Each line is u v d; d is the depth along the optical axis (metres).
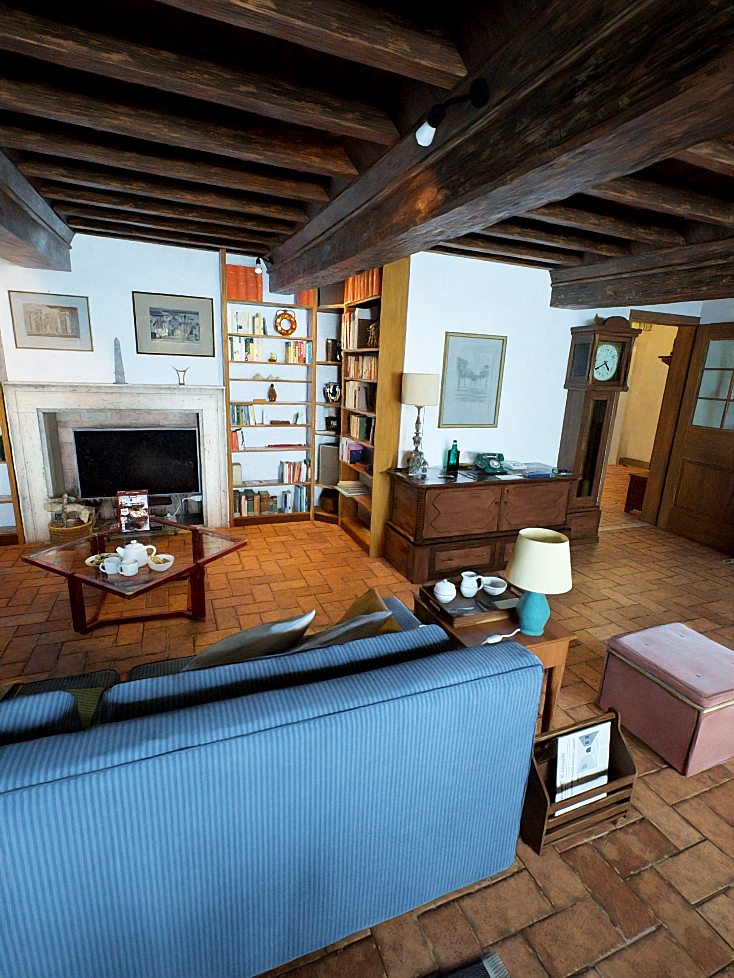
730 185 2.256
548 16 1.054
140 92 1.742
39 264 3.411
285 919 1.160
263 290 4.352
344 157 2.049
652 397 8.268
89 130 2.039
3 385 3.653
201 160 2.214
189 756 0.962
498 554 3.782
